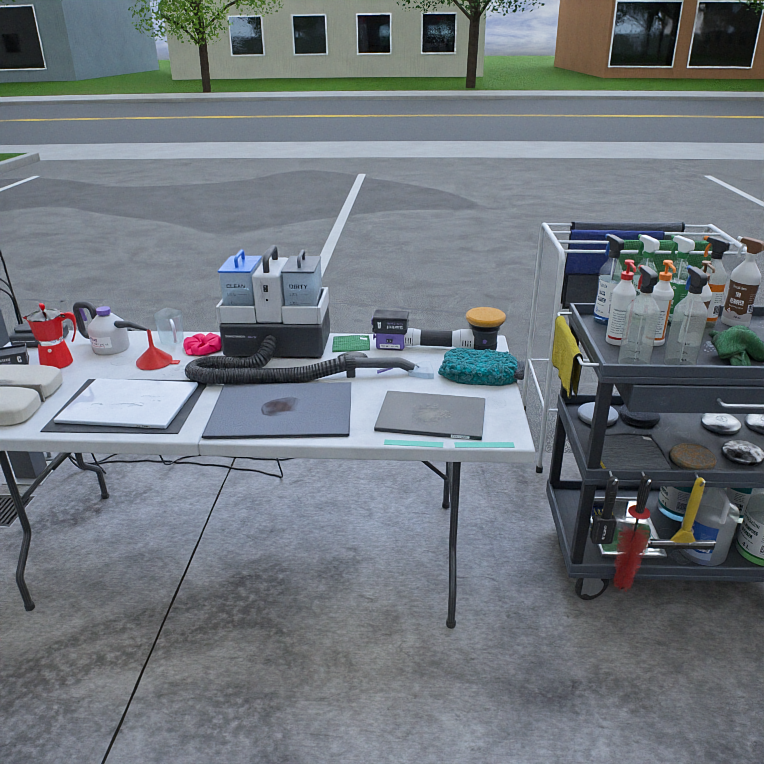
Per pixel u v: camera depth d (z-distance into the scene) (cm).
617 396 233.8
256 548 249.8
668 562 216.9
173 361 223.8
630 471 193.7
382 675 199.4
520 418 189.5
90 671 201.0
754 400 180.2
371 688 195.4
